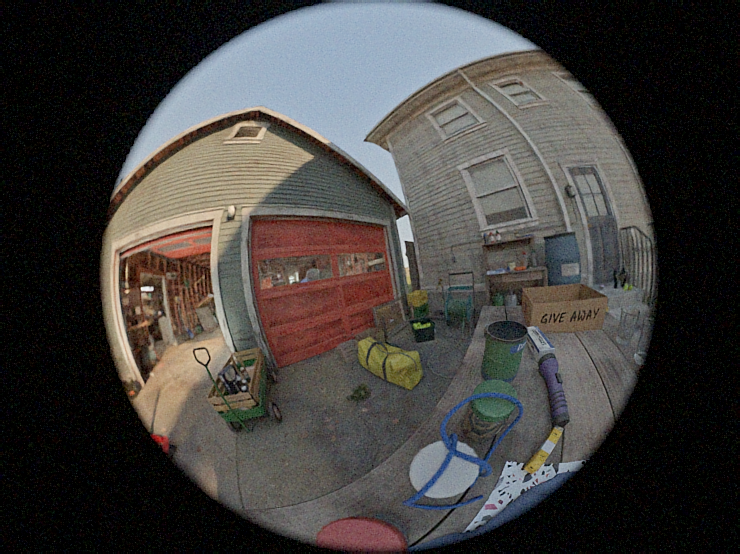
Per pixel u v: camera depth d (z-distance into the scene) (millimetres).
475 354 309
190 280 1703
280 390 850
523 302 399
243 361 871
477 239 1938
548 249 831
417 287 3094
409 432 482
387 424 577
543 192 827
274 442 264
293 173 1448
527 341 230
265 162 1109
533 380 114
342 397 877
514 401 63
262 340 1091
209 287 3072
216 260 793
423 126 2006
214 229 749
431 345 1551
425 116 1834
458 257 2311
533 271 997
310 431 470
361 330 2218
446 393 211
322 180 1794
